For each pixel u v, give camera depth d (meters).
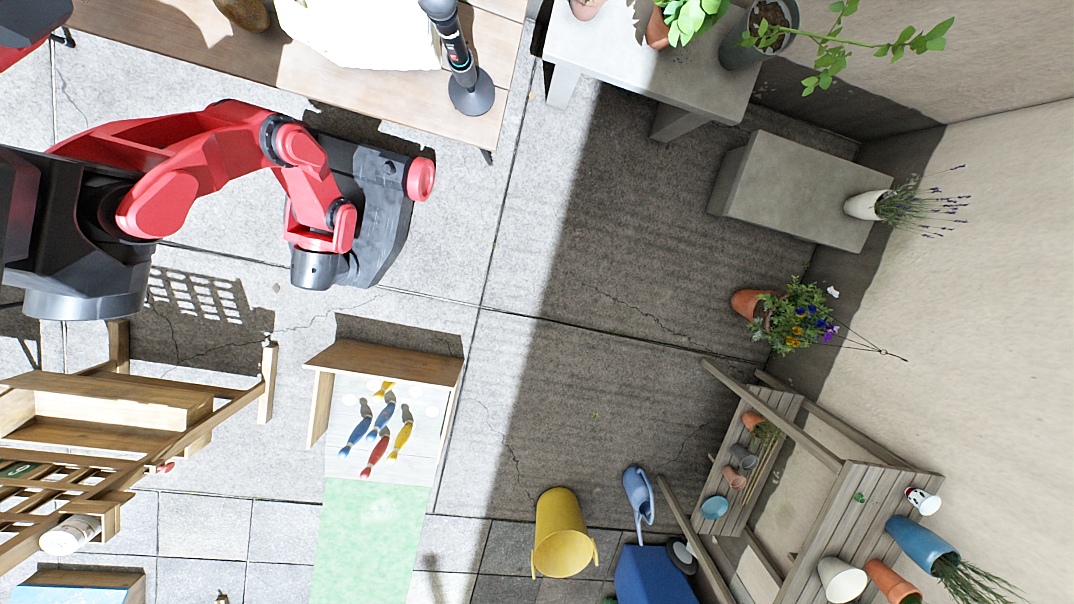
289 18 0.431
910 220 1.258
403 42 0.470
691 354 1.661
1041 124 0.987
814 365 1.491
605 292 1.521
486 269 1.430
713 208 1.429
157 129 0.554
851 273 1.426
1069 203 0.902
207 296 1.304
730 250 1.553
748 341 1.688
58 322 1.258
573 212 1.415
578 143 1.350
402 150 1.272
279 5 0.422
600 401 1.658
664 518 1.899
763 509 1.570
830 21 0.896
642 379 1.659
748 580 1.561
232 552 1.587
